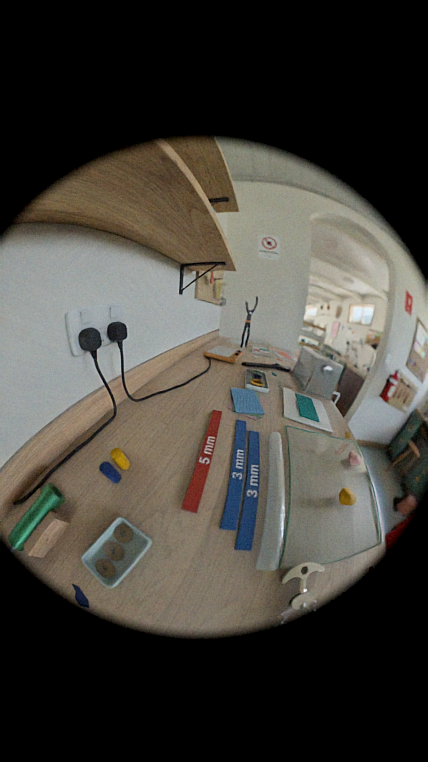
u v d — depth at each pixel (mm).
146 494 133
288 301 789
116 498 118
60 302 110
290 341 936
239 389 357
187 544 84
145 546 70
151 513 113
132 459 175
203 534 96
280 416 279
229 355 563
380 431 710
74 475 123
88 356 195
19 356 72
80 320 141
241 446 209
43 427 119
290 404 309
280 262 647
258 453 195
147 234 150
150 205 70
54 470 112
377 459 634
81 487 113
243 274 813
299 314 800
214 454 198
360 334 1929
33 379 101
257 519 108
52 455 124
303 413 273
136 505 118
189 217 110
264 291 826
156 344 392
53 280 81
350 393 1093
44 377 120
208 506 128
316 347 2275
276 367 533
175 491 143
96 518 86
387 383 518
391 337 358
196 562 65
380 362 538
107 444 189
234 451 200
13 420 67
